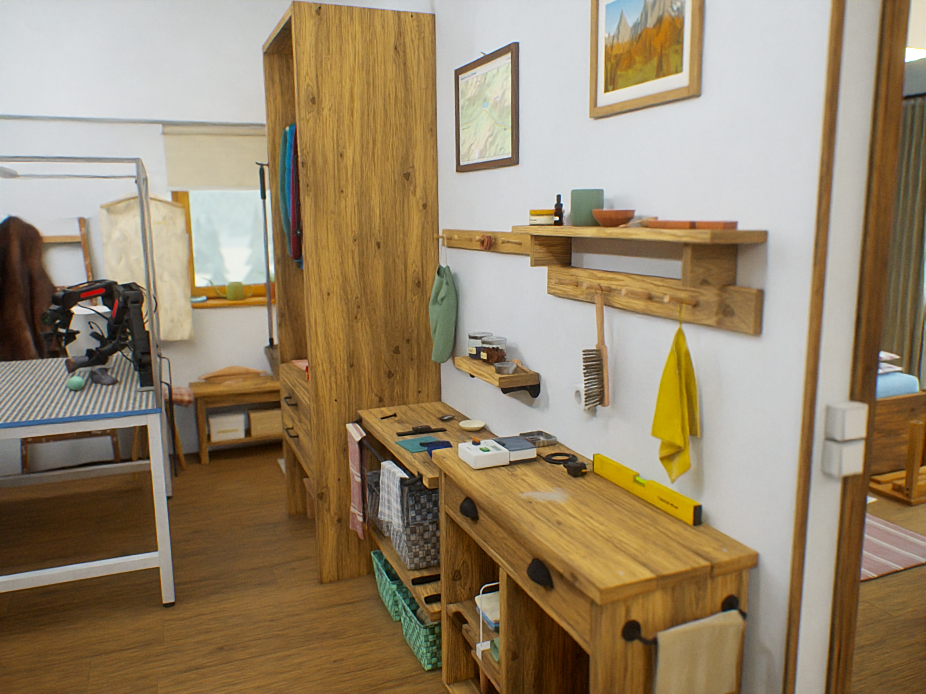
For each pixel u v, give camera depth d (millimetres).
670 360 1632
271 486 4287
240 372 4882
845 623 1516
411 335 3131
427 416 2954
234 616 2904
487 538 1919
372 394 3107
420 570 2621
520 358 2493
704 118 1592
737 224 1456
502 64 2430
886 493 4025
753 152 1472
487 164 2573
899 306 5493
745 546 1559
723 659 1472
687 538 1600
